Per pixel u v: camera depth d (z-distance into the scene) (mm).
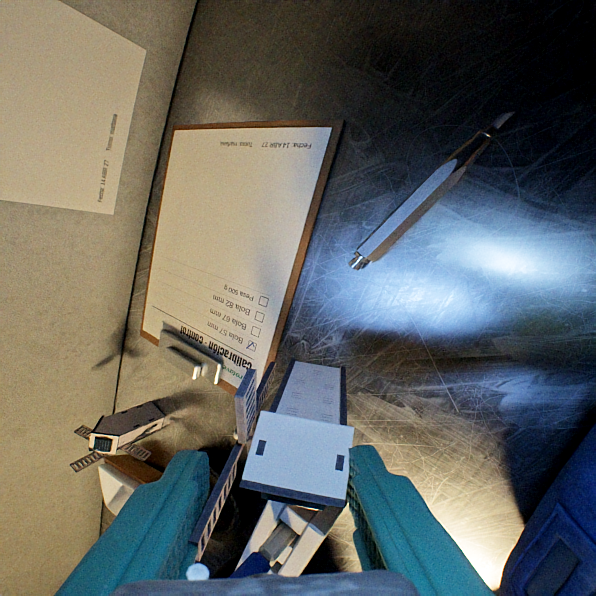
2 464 369
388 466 233
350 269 237
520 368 181
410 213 194
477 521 200
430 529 67
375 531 70
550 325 171
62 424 419
